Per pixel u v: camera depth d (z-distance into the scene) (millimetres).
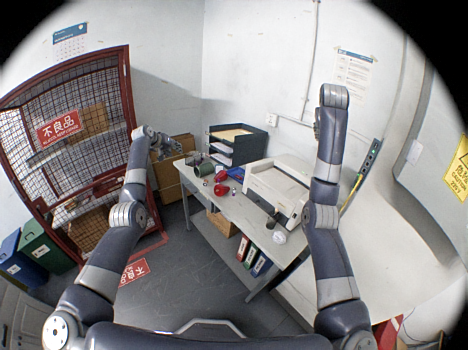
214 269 1254
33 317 405
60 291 873
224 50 793
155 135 490
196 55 957
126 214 335
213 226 1358
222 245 1226
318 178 307
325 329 166
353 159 575
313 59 432
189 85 1174
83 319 138
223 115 1237
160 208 1726
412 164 129
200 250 1377
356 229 416
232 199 740
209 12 560
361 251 415
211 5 484
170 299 1049
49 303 745
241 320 962
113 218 336
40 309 510
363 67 261
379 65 187
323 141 268
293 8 238
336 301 181
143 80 905
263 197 649
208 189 787
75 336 107
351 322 135
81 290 167
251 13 411
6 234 579
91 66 460
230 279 1196
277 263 522
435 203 94
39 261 738
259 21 438
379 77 229
